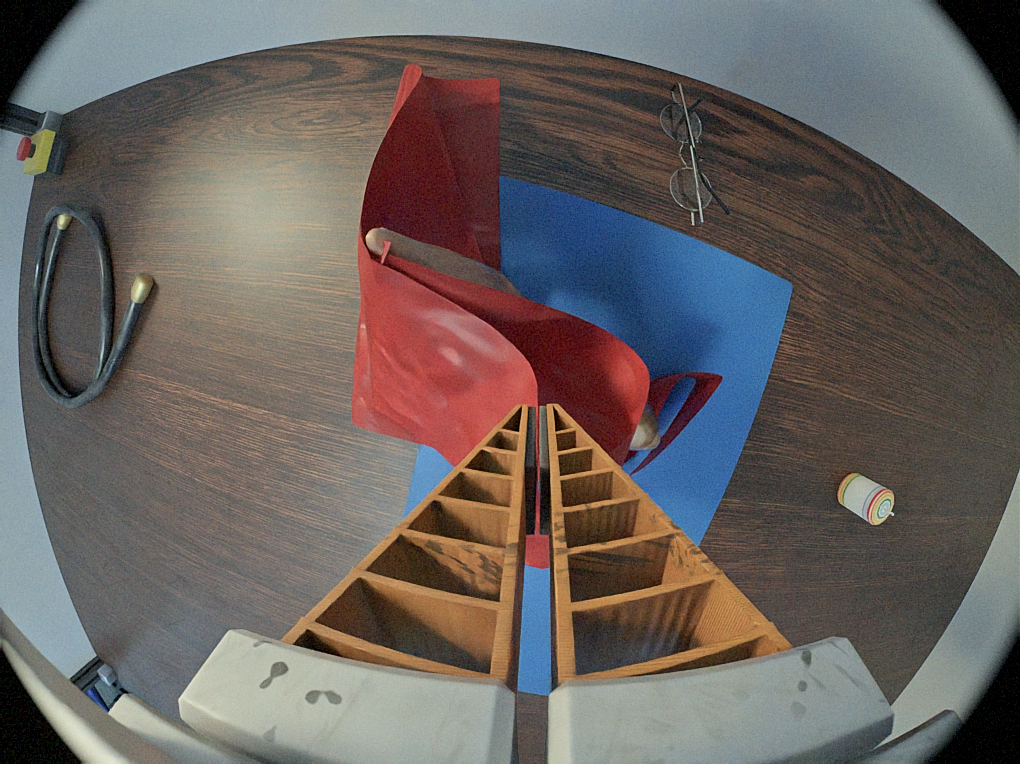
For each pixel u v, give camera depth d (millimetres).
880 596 341
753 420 316
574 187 296
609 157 290
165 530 379
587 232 299
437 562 51
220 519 366
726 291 299
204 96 292
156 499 372
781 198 283
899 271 282
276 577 373
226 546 372
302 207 309
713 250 295
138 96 291
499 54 278
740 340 305
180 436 354
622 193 294
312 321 324
